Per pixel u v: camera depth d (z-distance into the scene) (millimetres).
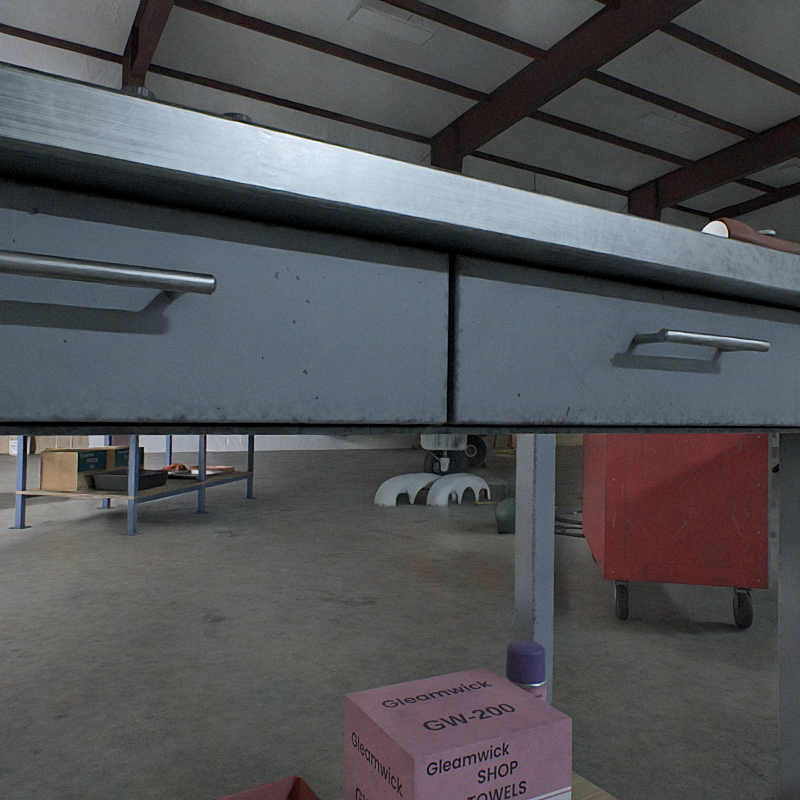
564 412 547
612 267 548
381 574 3151
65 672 1931
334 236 442
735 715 1728
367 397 453
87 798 1314
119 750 1499
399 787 811
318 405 435
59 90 323
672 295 618
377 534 4167
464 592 2862
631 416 588
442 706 923
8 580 2928
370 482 7172
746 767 1473
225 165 364
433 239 469
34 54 10535
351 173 404
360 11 9426
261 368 415
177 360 389
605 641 2275
